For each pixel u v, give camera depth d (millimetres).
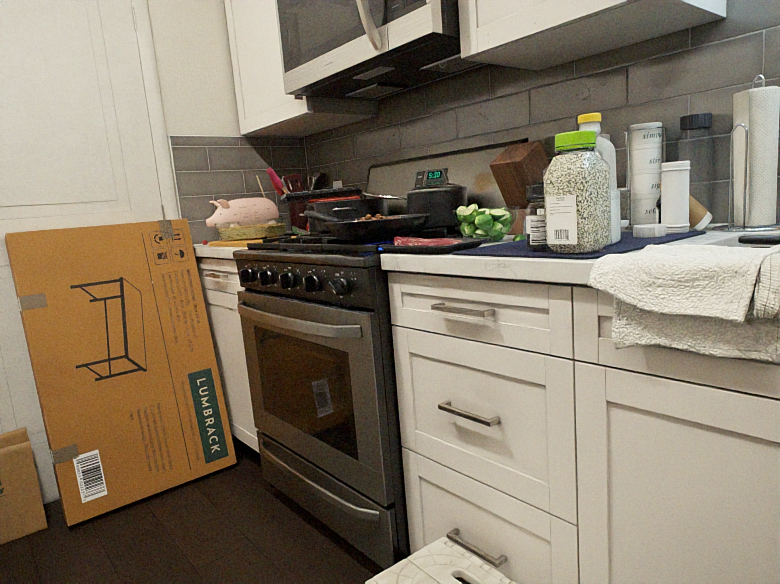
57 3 1968
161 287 2126
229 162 2417
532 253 1002
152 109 2198
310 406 2004
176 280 2163
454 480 1236
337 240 1501
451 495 1262
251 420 2132
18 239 1857
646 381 842
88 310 1965
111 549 1750
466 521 1237
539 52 1390
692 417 796
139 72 2158
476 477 1177
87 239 1985
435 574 1102
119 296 2032
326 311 1426
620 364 871
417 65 1648
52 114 1985
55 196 2012
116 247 2041
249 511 1908
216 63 2352
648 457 867
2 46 1877
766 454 734
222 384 2316
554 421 990
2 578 1648
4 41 1880
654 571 892
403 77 1793
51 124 1986
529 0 1224
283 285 1546
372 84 1861
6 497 1822
